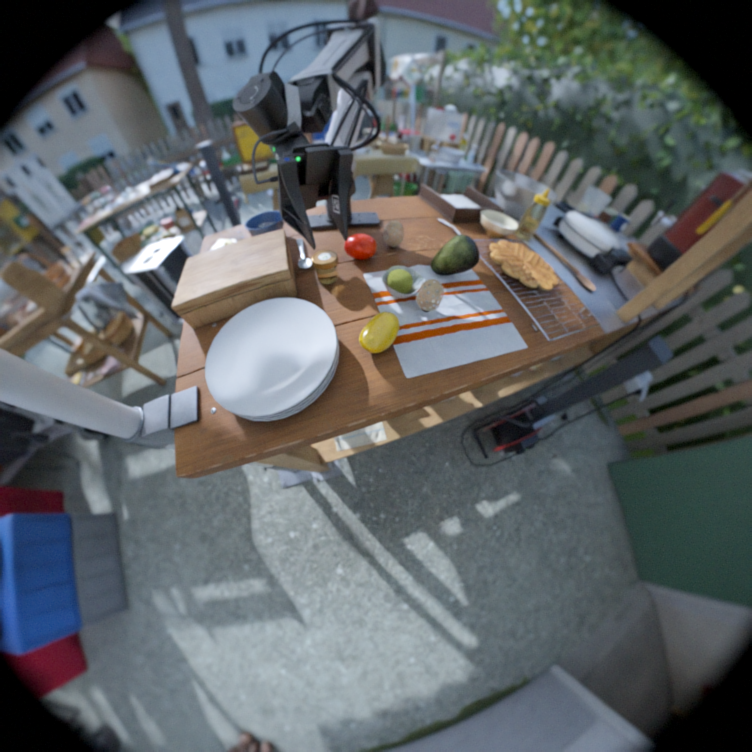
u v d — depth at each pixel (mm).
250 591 794
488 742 376
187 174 1361
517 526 952
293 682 611
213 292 282
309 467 738
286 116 172
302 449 591
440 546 923
